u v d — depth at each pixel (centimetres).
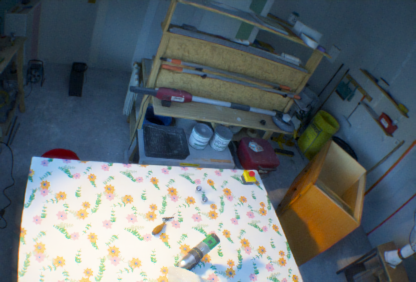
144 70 216.3
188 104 198.4
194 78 193.8
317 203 185.1
